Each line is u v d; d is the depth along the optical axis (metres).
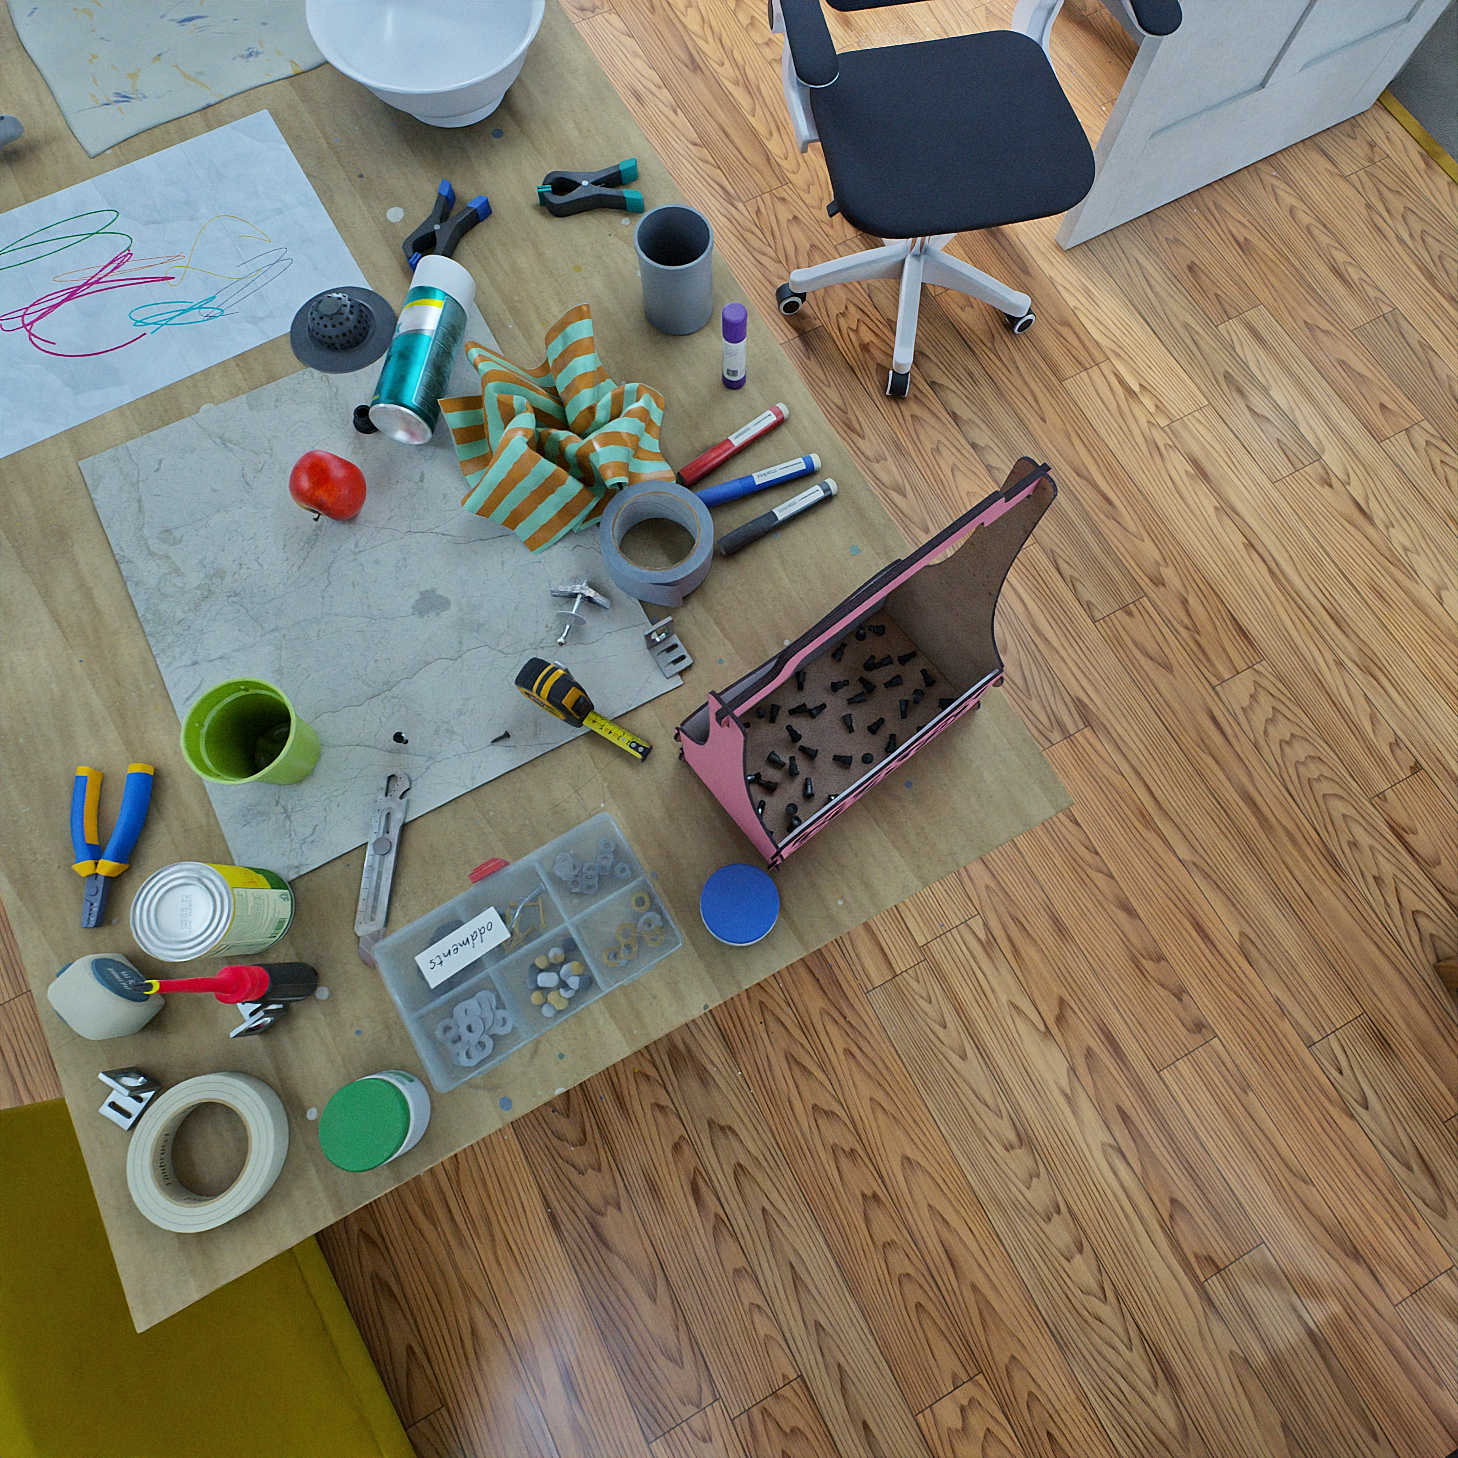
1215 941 1.618
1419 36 1.978
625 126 1.017
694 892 0.782
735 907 0.719
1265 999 1.591
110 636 0.841
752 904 0.720
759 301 1.989
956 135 1.565
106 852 0.766
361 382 0.917
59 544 0.866
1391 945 1.620
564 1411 1.408
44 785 0.802
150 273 0.953
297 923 0.771
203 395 0.914
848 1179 1.503
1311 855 1.663
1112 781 1.697
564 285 0.957
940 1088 1.544
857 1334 1.441
